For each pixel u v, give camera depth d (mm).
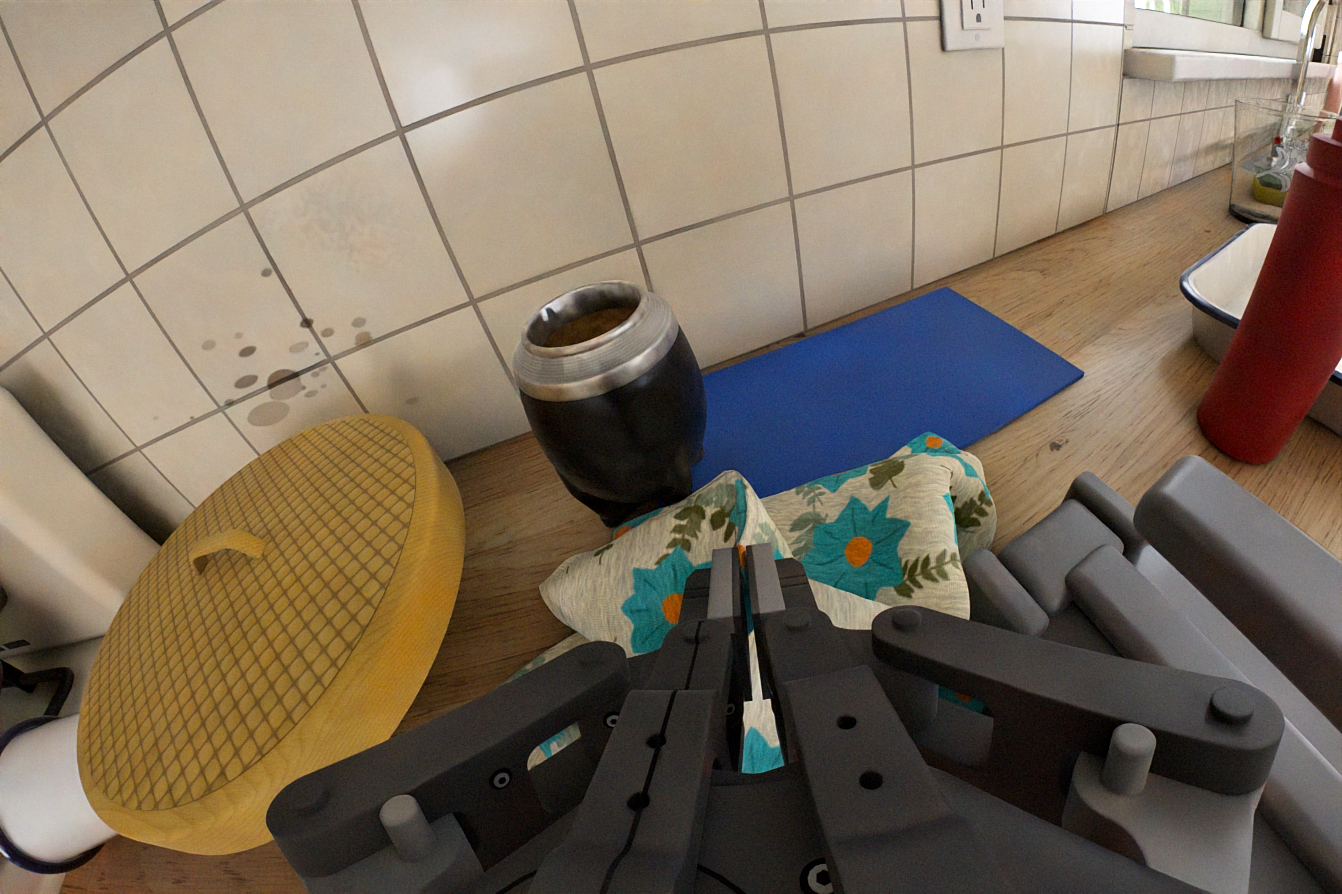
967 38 266
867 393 276
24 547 123
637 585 158
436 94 200
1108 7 289
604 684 62
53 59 101
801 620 70
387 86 189
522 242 254
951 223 349
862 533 165
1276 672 64
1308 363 115
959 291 355
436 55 191
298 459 174
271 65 160
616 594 158
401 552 125
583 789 55
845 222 316
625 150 248
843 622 114
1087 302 302
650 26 218
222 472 245
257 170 181
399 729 149
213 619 99
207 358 210
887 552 151
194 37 136
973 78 289
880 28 252
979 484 167
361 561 121
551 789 55
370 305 239
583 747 65
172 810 50
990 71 290
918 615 64
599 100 230
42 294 143
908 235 340
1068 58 304
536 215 250
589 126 235
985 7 255
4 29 79
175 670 82
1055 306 308
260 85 162
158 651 87
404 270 237
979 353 281
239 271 199
